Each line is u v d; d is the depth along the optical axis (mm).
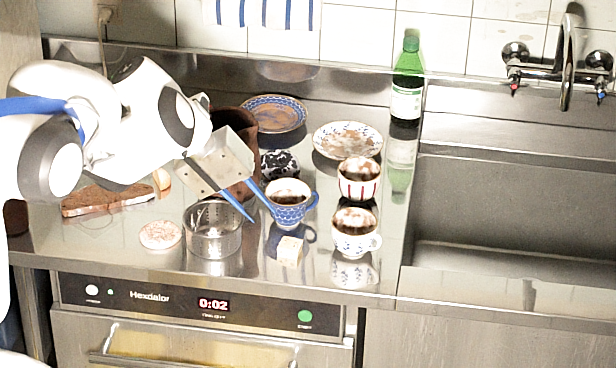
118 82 1955
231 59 2636
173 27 2637
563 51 2451
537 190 2588
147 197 2364
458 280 2211
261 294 2212
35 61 1630
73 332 2401
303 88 2653
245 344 2353
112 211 2342
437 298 2171
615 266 2655
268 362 2372
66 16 2659
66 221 2314
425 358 2264
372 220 2260
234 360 2383
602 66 2498
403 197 2401
